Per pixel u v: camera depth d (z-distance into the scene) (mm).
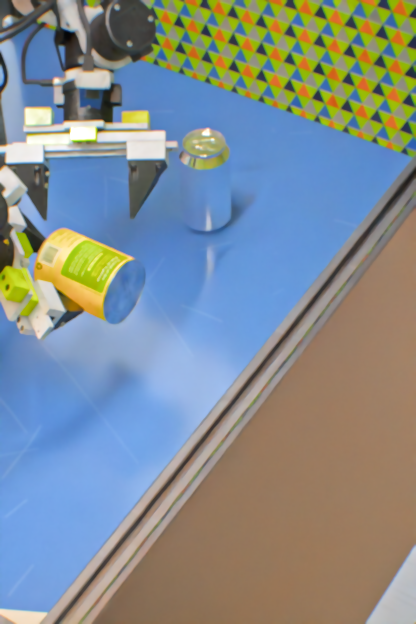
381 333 1027
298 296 1701
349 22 1774
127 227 1800
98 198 1842
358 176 1846
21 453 1559
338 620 1276
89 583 785
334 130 1913
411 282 1044
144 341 1664
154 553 802
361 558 1256
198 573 882
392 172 1848
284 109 1947
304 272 1728
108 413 1591
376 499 1216
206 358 1640
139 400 1602
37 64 2054
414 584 1969
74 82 1525
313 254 1749
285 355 888
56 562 1458
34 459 1552
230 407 868
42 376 1635
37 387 1623
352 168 1857
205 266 1744
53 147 1541
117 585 779
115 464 1542
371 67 1804
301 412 935
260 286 1716
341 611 1271
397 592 1962
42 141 1541
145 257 1761
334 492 1086
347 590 1258
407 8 1705
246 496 904
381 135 1874
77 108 1524
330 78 1858
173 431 1569
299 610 1138
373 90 1829
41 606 1422
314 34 1822
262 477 917
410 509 1355
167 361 1640
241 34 1898
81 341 1669
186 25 1947
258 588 1011
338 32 1796
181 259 1755
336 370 966
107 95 1534
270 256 1751
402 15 1717
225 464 846
